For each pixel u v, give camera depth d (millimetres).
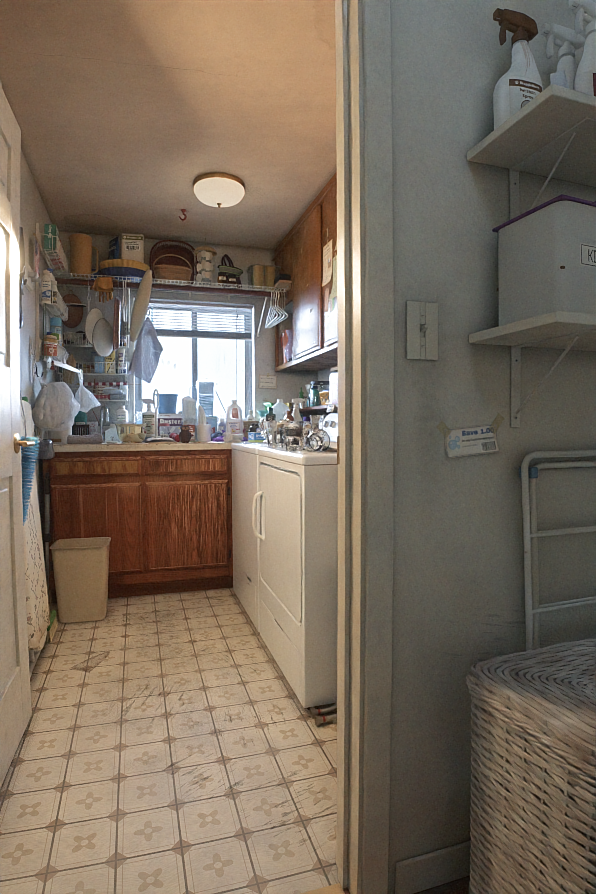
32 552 2104
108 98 1989
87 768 1470
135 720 1731
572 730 702
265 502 2254
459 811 1089
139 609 2819
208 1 1516
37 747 1564
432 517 1041
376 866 1017
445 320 1036
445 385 1040
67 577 2587
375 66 959
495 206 1064
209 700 1869
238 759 1525
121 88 1929
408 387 1016
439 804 1072
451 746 1075
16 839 1190
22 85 1884
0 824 1236
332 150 2415
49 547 2826
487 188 1057
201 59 1779
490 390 1073
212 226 3356
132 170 2586
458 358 1047
